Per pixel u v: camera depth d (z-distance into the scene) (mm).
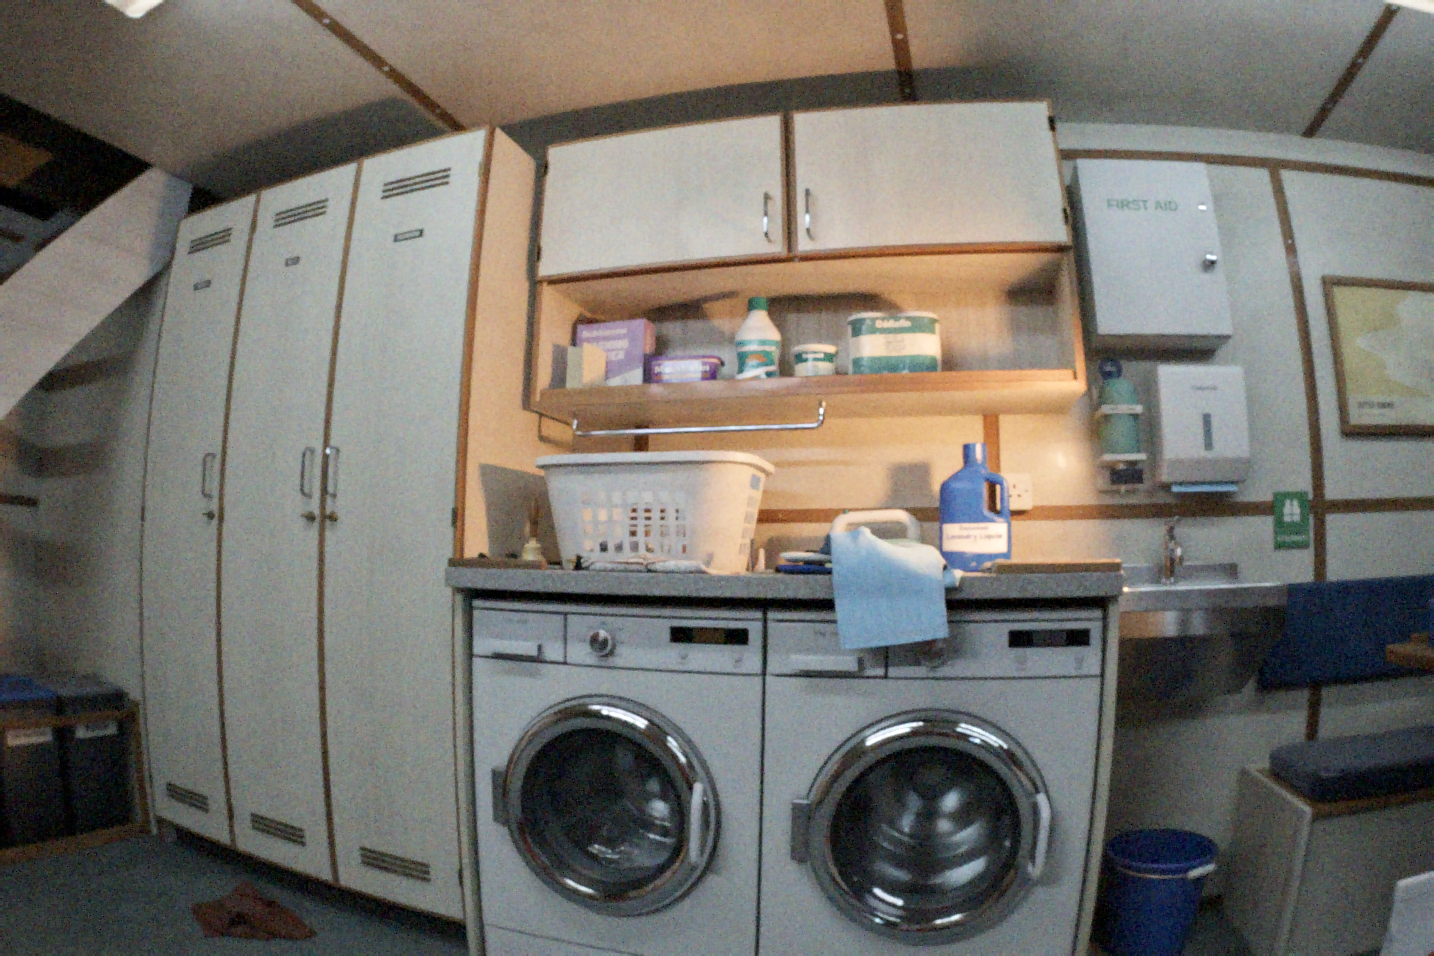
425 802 1714
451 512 1755
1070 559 1398
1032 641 1384
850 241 1808
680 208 1928
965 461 1837
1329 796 1295
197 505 2000
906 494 2043
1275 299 1805
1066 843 1327
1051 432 1956
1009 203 1716
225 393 2004
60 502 2303
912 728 1388
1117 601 1325
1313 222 1778
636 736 1522
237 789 1884
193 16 1412
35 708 1723
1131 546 1874
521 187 1995
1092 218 1820
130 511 2158
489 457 1871
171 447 2057
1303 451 1756
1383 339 1686
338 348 1894
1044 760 1358
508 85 1928
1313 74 1491
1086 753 1338
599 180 1997
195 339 2069
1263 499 1781
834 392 1806
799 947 1439
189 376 2060
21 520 2281
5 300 1604
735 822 1500
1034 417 1971
